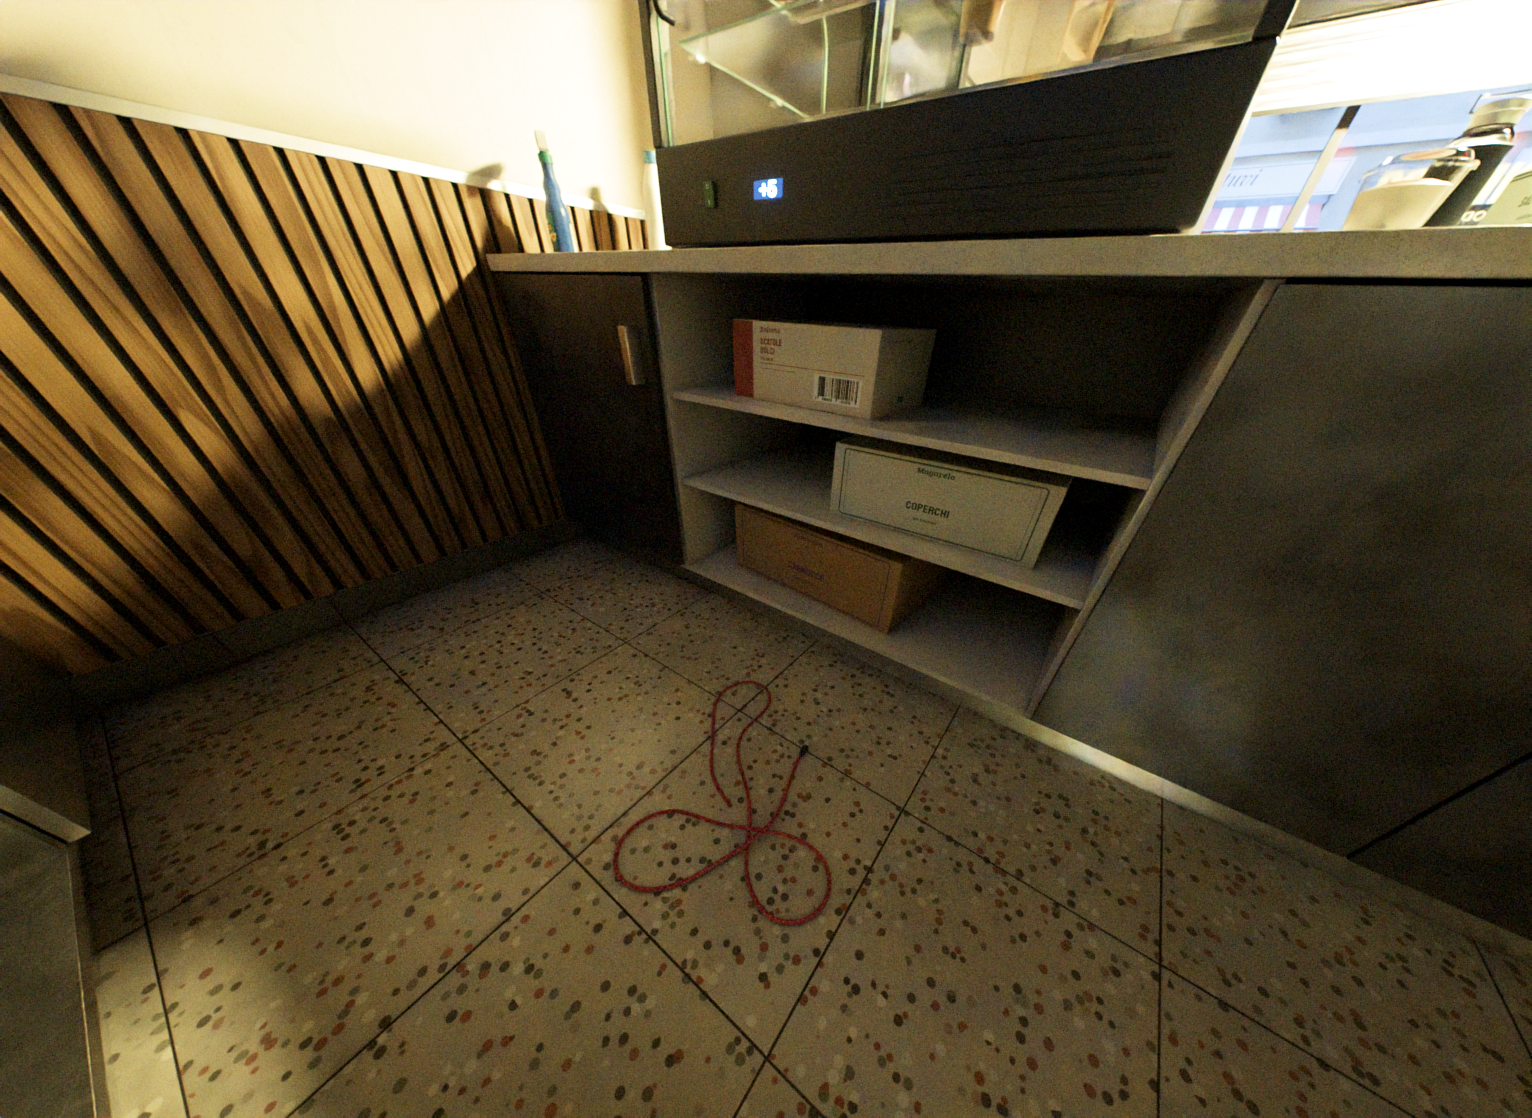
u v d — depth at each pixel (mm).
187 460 906
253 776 829
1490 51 2221
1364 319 433
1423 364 426
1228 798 727
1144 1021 589
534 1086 519
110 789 797
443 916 656
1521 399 405
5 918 516
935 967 629
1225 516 562
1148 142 492
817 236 732
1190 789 757
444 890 684
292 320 946
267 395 957
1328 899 725
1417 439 448
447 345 1168
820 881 717
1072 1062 554
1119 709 761
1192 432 558
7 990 465
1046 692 826
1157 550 620
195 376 882
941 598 1245
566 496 1531
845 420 858
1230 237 453
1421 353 423
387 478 1172
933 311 1145
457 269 1135
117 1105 493
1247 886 737
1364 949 668
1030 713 895
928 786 869
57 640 863
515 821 778
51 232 716
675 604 1353
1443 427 436
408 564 1284
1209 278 493
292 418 999
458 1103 506
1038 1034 574
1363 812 628
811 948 642
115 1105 491
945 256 597
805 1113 510
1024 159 554
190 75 762
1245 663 624
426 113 991
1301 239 430
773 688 1073
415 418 1172
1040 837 792
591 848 745
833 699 1051
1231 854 781
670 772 873
